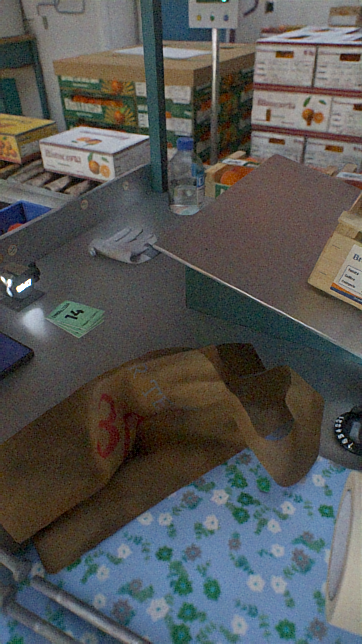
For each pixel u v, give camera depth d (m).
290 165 0.869
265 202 0.740
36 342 0.629
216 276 0.572
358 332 0.546
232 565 0.381
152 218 0.953
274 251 0.639
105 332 0.643
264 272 0.598
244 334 0.633
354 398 0.532
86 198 0.885
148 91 0.937
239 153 1.297
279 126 2.260
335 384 0.551
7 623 0.350
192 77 2.348
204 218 0.667
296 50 2.035
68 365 0.589
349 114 2.064
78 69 2.684
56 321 0.663
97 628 0.346
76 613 0.349
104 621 0.340
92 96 2.996
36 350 0.615
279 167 0.852
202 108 2.582
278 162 0.868
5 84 3.681
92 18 3.219
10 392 0.552
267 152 2.364
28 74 3.795
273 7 5.260
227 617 0.350
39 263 0.809
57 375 0.574
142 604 0.359
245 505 0.425
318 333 0.534
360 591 0.285
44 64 3.654
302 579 0.371
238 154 1.290
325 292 0.592
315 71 2.041
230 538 0.400
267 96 2.212
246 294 0.559
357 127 2.075
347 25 4.707
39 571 0.381
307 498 0.429
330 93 2.061
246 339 0.624
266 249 0.639
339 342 0.526
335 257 0.551
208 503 0.427
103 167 1.368
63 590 0.361
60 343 0.626
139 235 0.890
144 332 0.641
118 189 0.964
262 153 2.381
